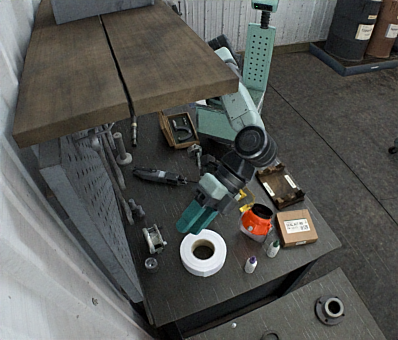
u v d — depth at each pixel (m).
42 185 0.404
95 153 0.760
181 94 0.315
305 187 2.312
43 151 0.331
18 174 0.317
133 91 0.309
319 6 3.492
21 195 0.309
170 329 1.043
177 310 0.863
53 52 0.384
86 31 0.430
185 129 1.398
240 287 0.916
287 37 3.705
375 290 1.722
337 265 1.859
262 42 1.078
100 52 0.376
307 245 1.016
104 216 0.556
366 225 2.066
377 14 3.059
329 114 2.963
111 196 0.863
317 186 2.320
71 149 0.407
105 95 0.305
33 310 0.237
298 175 2.397
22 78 0.338
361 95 3.241
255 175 1.232
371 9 2.935
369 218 2.107
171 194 1.165
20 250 0.223
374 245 1.950
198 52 0.371
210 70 0.339
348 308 0.890
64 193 0.355
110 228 0.589
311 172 2.420
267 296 1.600
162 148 1.338
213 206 0.567
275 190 1.168
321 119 2.902
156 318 0.844
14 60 0.396
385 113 3.022
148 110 0.314
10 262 0.215
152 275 0.940
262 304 1.525
